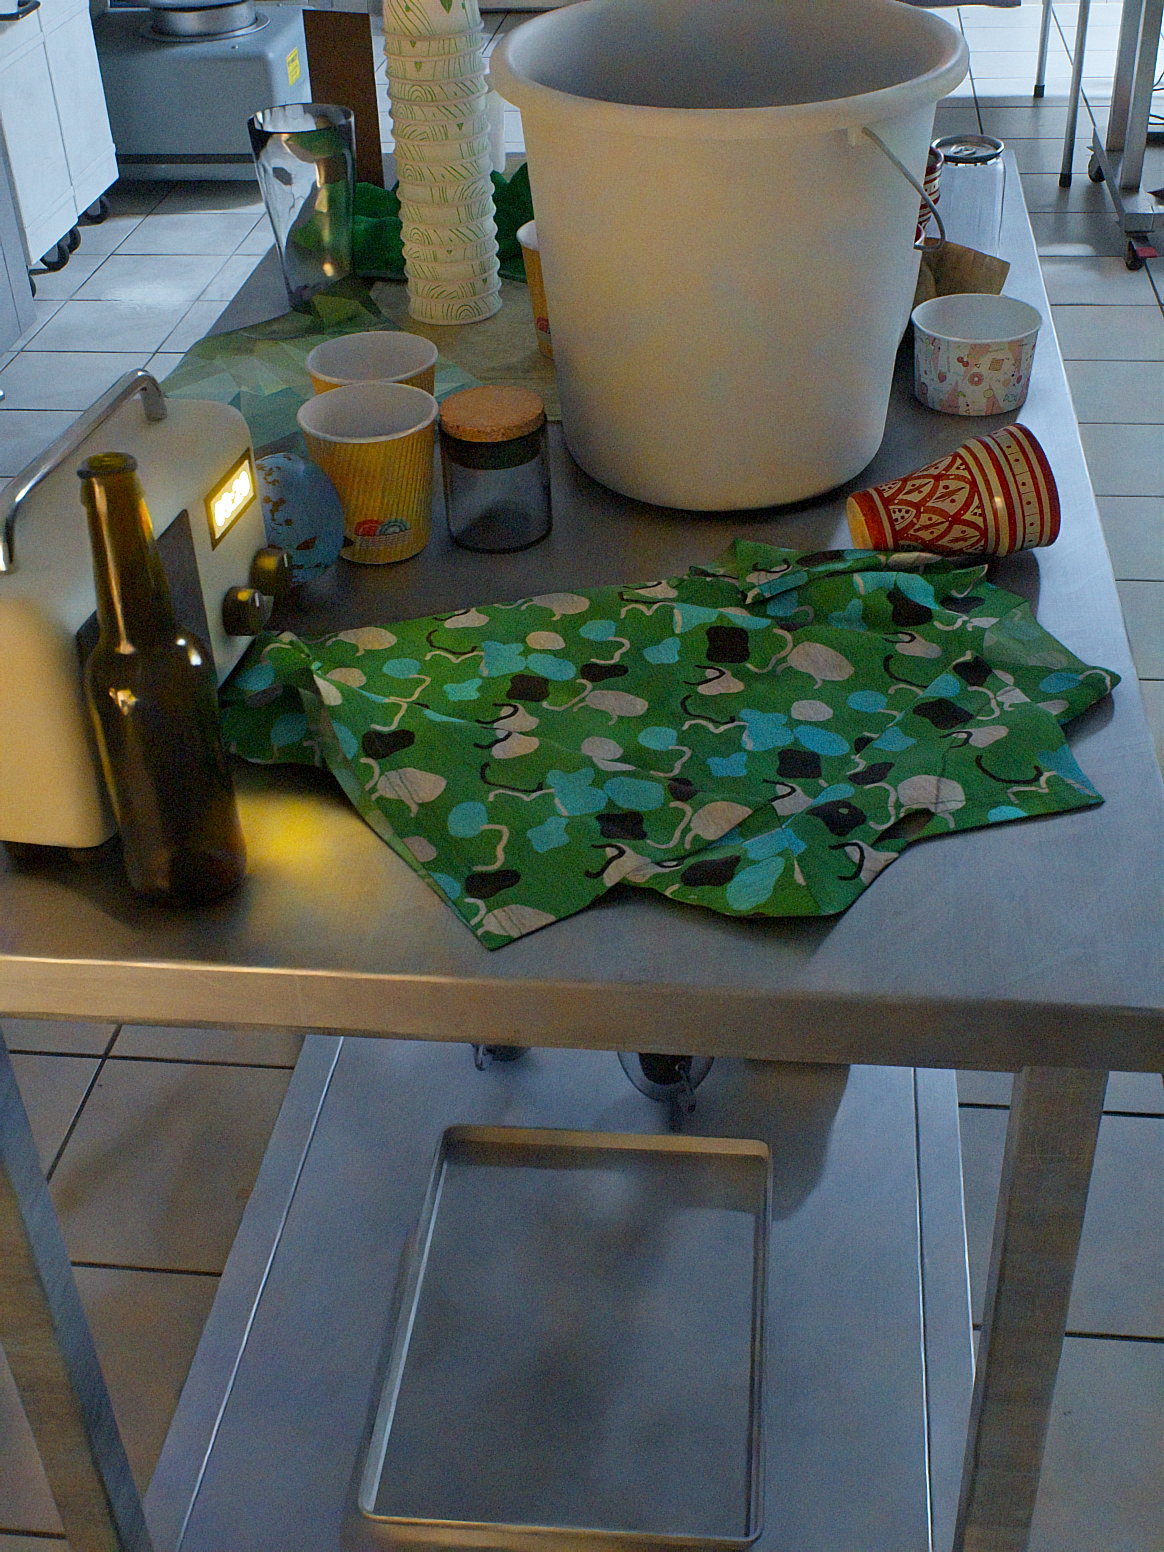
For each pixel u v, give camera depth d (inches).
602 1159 65.48
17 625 34.04
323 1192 64.88
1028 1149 37.00
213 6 181.72
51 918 36.25
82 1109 82.21
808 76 50.65
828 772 39.07
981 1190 76.14
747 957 34.46
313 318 61.59
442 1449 56.07
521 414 46.26
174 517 38.23
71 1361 45.34
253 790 39.55
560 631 44.30
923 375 53.83
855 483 50.31
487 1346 59.11
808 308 45.23
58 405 146.35
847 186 43.57
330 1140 66.91
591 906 35.88
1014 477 44.49
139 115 182.36
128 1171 78.94
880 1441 55.80
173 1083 83.21
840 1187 64.10
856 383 47.60
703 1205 63.55
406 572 47.22
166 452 39.22
